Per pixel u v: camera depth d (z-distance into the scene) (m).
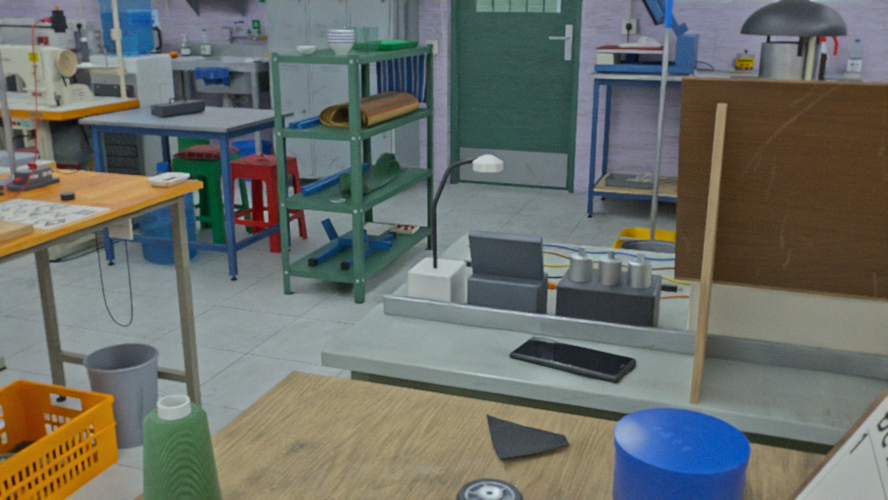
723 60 5.167
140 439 2.500
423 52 4.079
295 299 3.726
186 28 6.338
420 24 5.735
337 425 0.974
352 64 3.386
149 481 0.772
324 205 3.604
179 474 0.765
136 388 2.442
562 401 1.078
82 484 2.298
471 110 5.882
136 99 4.405
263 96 6.276
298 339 3.291
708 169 1.012
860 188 0.968
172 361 3.089
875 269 1.041
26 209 2.116
